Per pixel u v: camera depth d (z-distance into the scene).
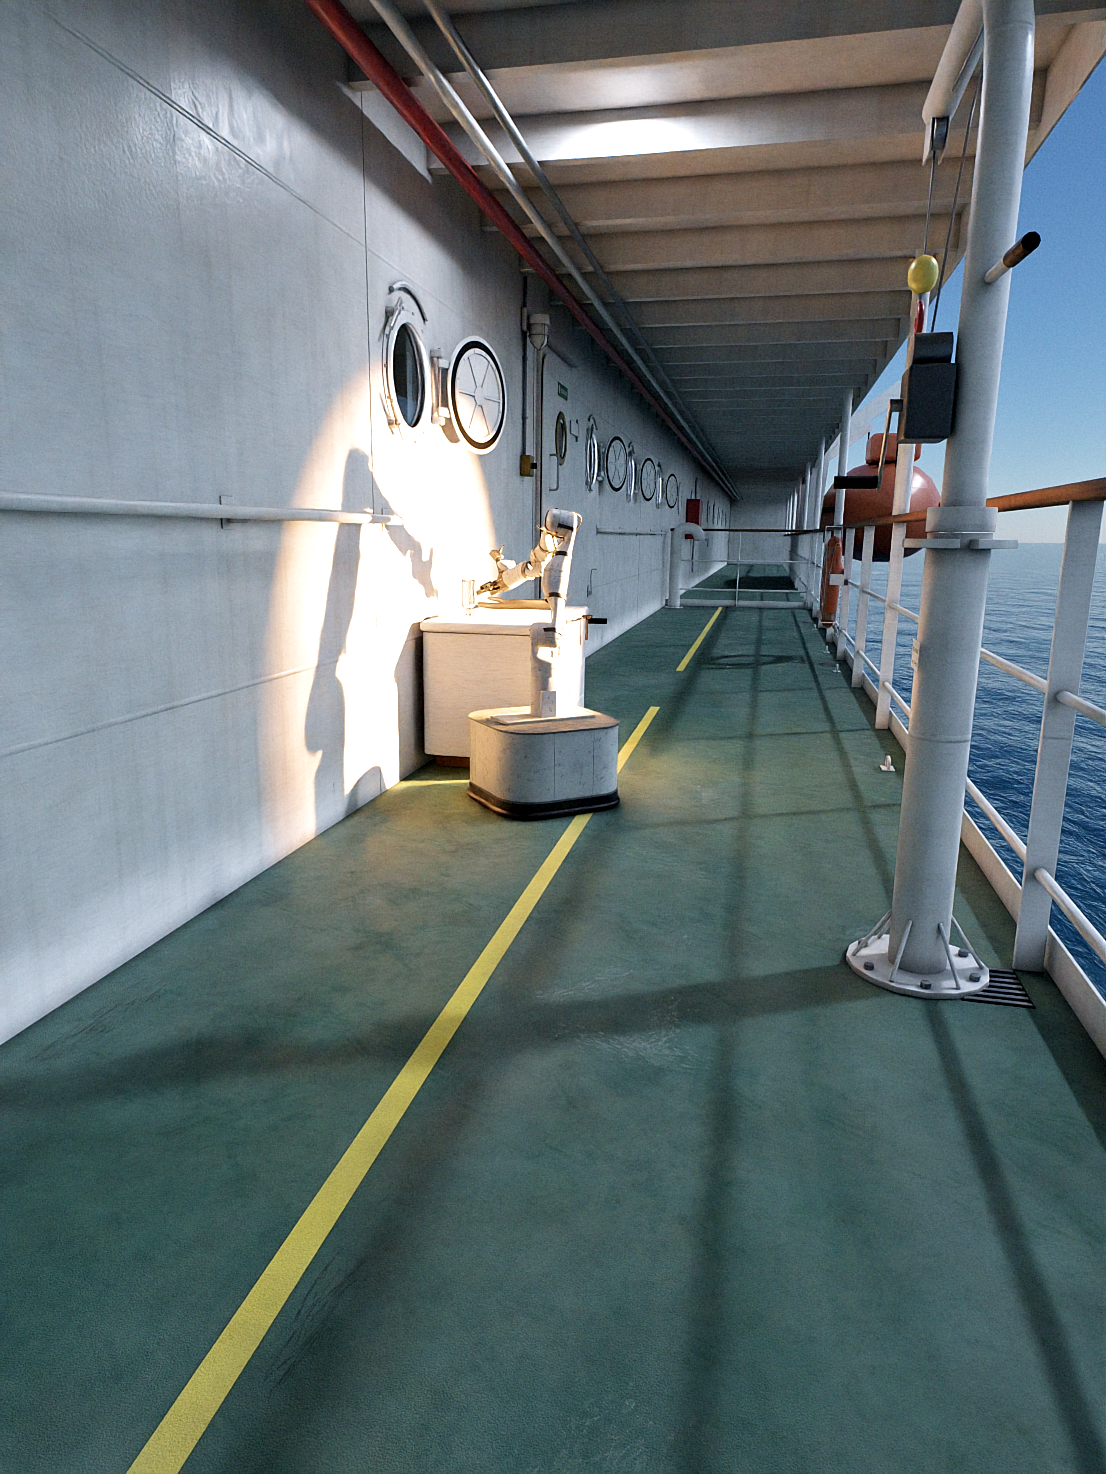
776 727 4.797
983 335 1.812
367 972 2.066
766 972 2.091
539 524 5.547
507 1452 0.996
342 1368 1.092
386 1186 1.393
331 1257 1.257
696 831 3.085
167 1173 1.417
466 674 3.692
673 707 5.321
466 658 3.678
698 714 5.121
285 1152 1.467
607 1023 1.863
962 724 1.952
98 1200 1.360
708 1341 1.135
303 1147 1.479
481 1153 1.469
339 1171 1.423
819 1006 1.944
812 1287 1.218
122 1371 1.087
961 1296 1.209
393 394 3.350
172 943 2.200
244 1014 1.881
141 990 1.975
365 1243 1.282
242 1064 1.706
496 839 2.977
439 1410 1.042
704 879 2.653
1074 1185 1.419
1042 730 2.011
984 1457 1.000
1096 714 1.753
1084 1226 1.336
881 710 4.773
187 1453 0.991
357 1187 1.390
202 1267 1.238
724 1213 1.347
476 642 3.657
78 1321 1.154
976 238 1.795
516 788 3.168
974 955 2.088
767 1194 1.387
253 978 2.033
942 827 1.994
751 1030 1.845
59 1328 1.144
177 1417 1.031
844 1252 1.278
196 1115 1.557
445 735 3.762
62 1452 0.993
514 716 3.345
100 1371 1.087
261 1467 0.978
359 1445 1.002
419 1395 1.060
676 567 12.611
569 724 3.268
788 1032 1.840
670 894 2.538
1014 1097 1.639
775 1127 1.544
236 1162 1.443
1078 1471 0.988
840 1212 1.353
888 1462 0.993
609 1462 0.987
